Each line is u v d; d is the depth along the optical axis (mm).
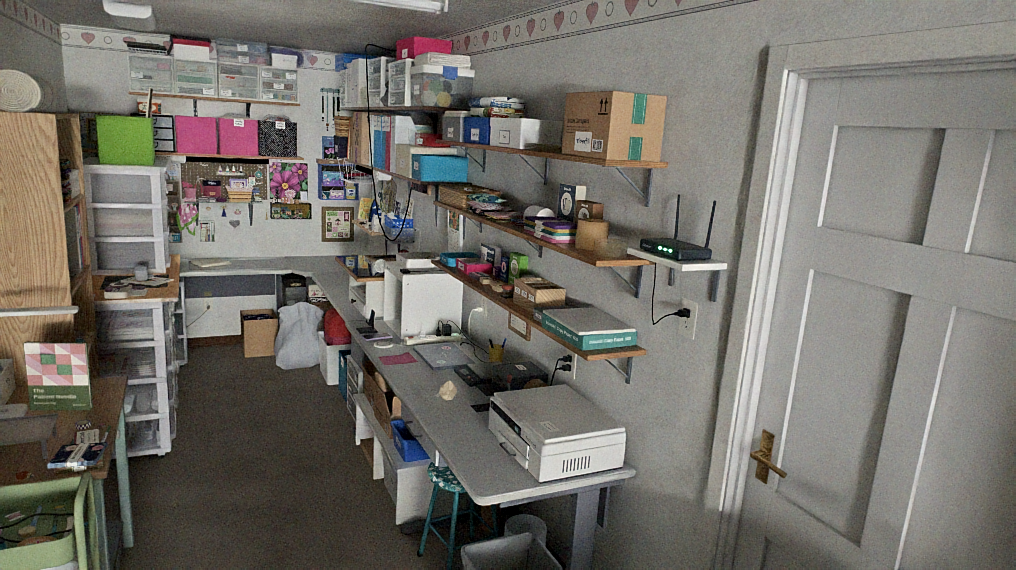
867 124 1547
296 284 5261
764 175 1738
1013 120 1273
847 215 1619
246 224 5311
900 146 1492
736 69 1830
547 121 2609
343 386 4562
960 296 1375
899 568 1535
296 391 4629
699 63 1960
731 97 1851
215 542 2950
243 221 5296
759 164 1751
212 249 5248
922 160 1448
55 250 2593
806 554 1755
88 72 4647
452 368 3168
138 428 3764
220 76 4740
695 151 1991
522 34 2974
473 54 3488
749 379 1863
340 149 5118
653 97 2046
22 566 1653
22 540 1779
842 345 1647
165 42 4795
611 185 2396
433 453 2495
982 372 1355
